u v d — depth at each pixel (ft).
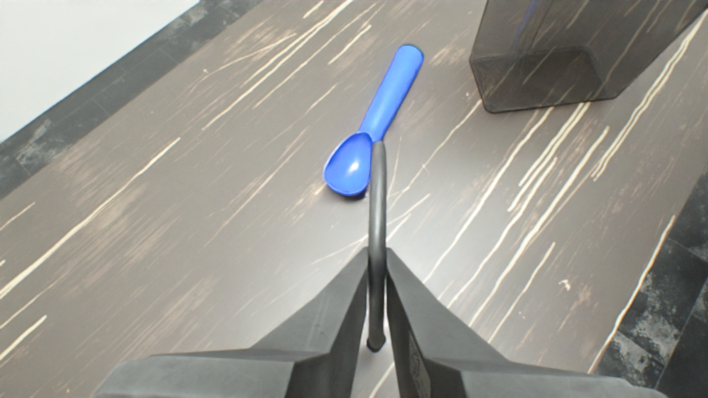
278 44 1.435
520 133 1.187
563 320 0.938
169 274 1.059
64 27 1.254
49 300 1.049
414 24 1.434
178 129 1.286
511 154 1.156
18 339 1.007
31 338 1.006
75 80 1.383
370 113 1.153
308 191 1.146
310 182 1.160
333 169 1.120
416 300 0.286
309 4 1.524
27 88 1.277
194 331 0.986
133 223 1.138
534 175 1.120
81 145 1.283
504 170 1.134
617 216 1.047
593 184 1.094
